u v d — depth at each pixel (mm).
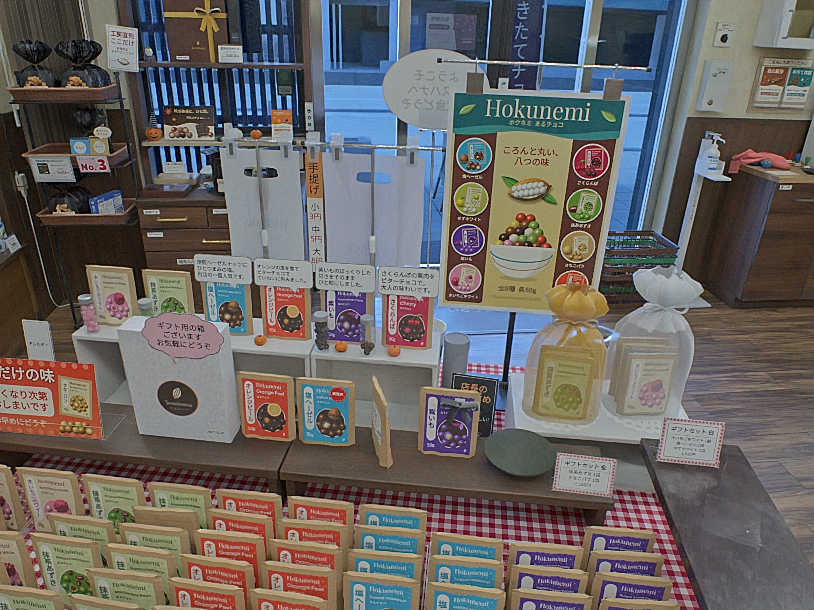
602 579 737
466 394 924
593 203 1095
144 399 959
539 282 1173
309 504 836
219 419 960
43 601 686
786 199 3071
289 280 1079
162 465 943
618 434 1007
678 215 3498
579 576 736
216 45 2829
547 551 772
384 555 751
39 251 2964
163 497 860
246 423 986
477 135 1065
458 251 1163
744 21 3061
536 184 1091
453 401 919
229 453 956
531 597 707
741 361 2857
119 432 995
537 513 988
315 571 727
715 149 3166
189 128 2958
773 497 2010
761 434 2332
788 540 743
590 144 1051
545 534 947
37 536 759
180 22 2765
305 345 1105
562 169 1075
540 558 777
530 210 1113
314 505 835
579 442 1148
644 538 799
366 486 916
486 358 2817
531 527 959
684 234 3454
